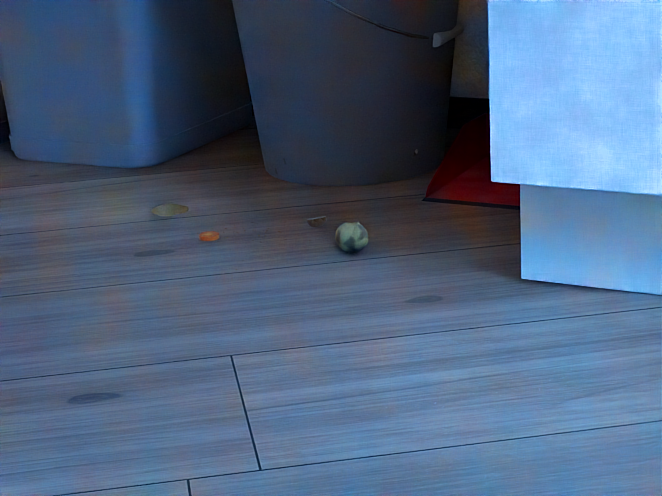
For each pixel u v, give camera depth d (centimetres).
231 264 121.5
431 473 81.2
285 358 99.7
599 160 100.1
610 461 81.4
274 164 148.8
